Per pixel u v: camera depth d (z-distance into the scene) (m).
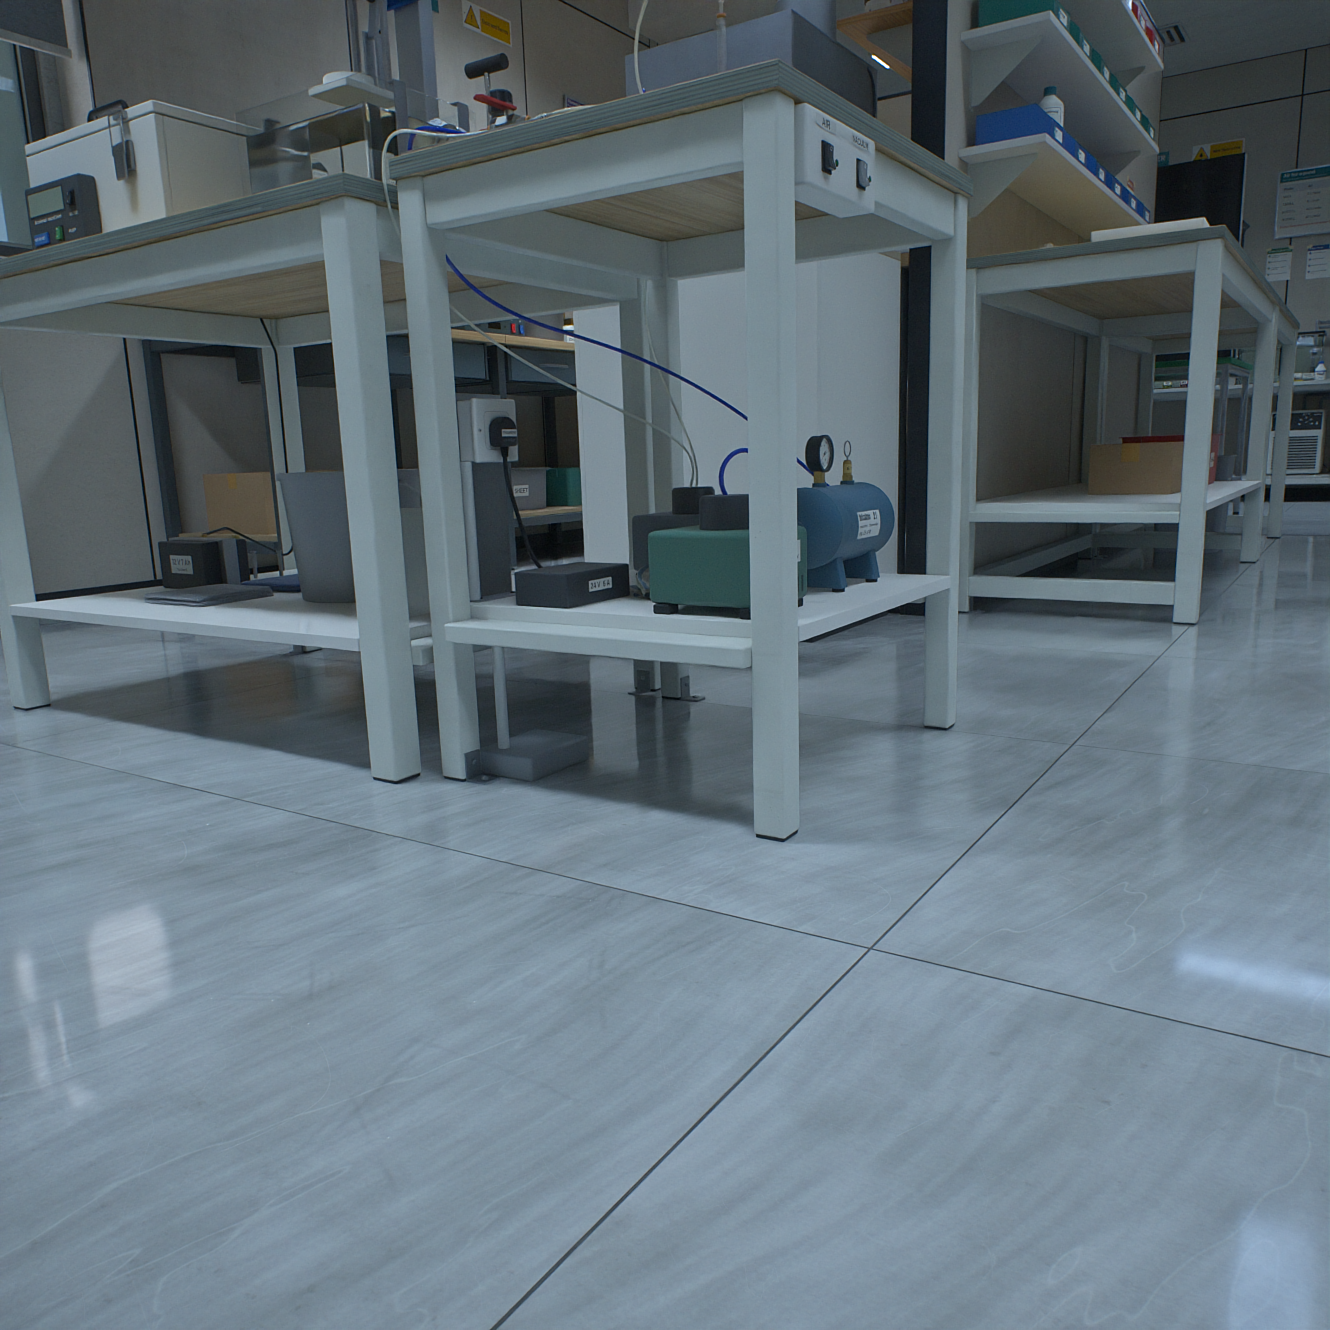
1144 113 4.393
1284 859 1.104
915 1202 0.620
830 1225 0.604
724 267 1.711
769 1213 0.615
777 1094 0.729
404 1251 0.595
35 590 3.389
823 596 1.413
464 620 1.430
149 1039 0.827
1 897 1.116
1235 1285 0.552
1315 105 7.021
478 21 4.765
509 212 1.260
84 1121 0.725
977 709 1.774
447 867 1.158
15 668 1.990
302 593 1.876
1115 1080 0.732
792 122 1.071
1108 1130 0.679
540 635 1.316
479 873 1.138
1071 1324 0.531
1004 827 1.223
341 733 1.755
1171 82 7.436
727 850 1.180
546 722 1.783
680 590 1.280
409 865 1.167
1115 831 1.199
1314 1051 0.759
